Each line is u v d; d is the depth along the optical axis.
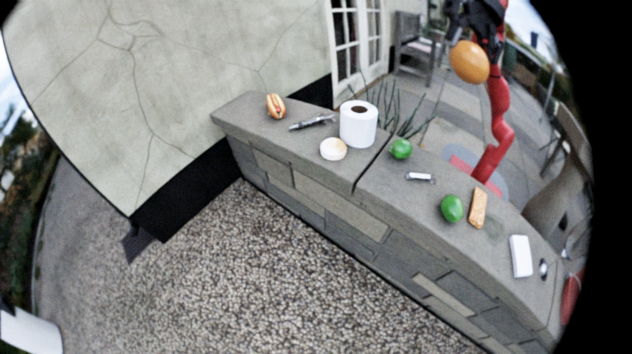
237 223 1.001
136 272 0.926
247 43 0.756
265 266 0.837
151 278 0.890
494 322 0.258
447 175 0.396
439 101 1.508
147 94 0.598
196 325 0.714
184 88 0.693
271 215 0.990
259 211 1.019
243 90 0.897
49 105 0.314
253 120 0.703
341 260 0.782
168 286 0.849
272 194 1.042
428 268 0.448
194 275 0.867
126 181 0.703
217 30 0.628
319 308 0.683
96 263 1.016
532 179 0.679
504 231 0.255
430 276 0.458
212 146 0.948
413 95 1.625
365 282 0.701
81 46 0.301
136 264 0.959
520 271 0.171
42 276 1.036
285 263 0.828
